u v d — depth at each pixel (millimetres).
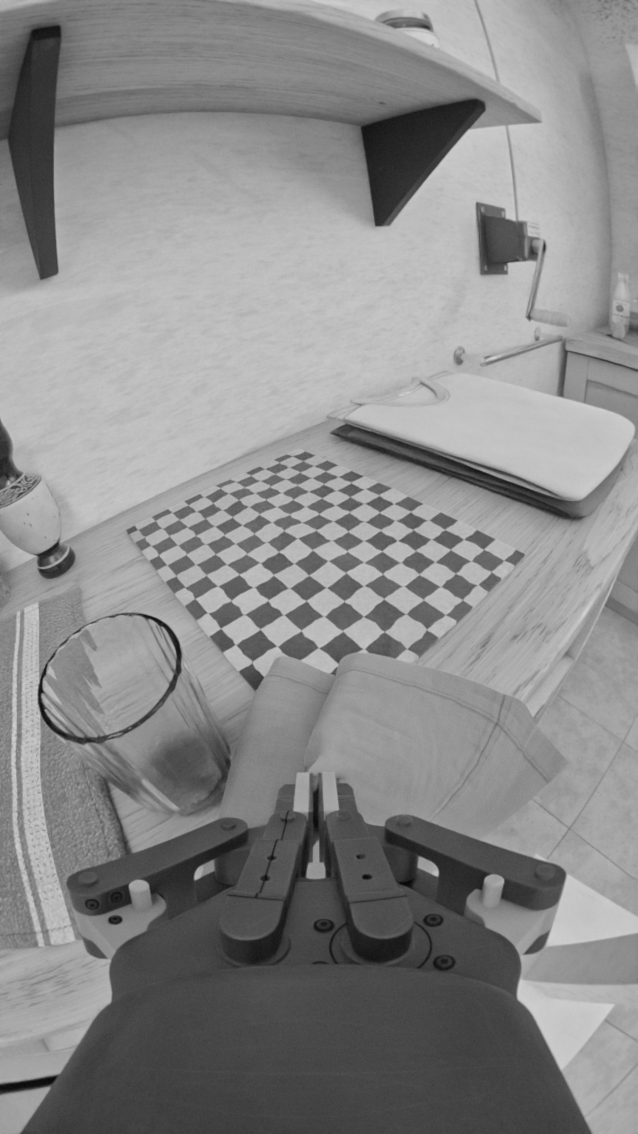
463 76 205
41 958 128
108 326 373
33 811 197
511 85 444
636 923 478
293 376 531
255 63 198
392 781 170
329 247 465
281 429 559
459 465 405
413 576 310
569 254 818
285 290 464
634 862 611
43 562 378
